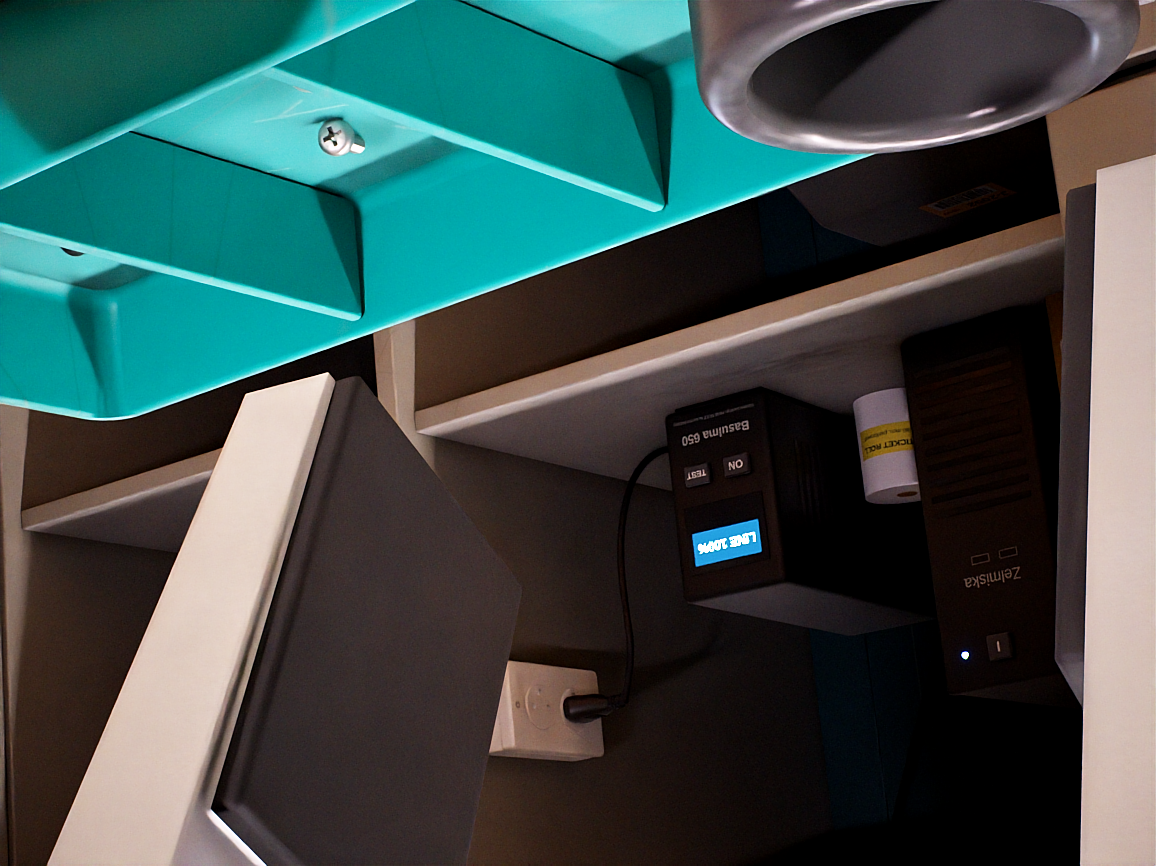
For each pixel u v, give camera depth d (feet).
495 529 6.698
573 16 1.204
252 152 1.333
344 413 0.496
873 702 7.744
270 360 1.441
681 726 7.201
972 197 7.106
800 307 5.845
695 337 6.015
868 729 7.737
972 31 0.700
